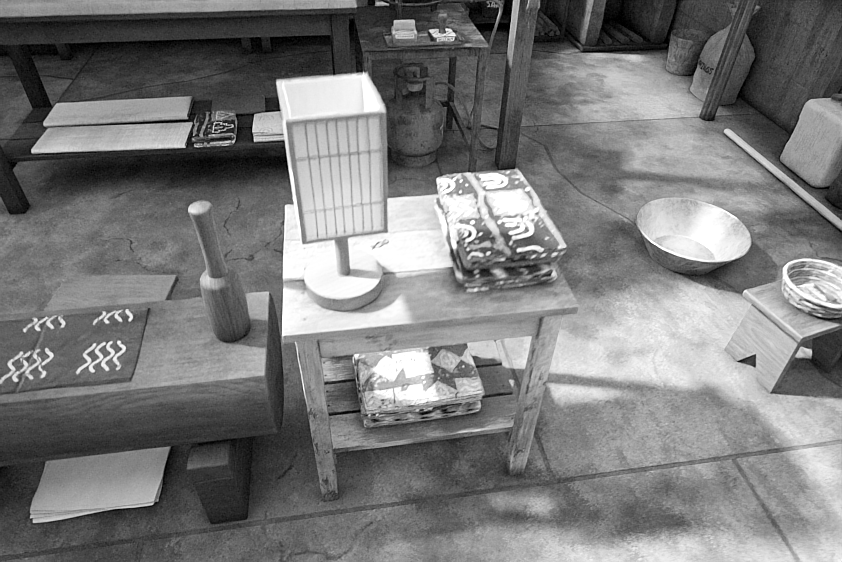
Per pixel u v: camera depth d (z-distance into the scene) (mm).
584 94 3402
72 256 2174
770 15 3119
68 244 2229
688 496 1489
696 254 2253
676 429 1641
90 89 3317
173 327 1255
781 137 3033
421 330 1130
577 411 1682
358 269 1126
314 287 1083
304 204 927
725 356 1856
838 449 1603
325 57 3770
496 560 1357
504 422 1456
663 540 1401
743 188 2639
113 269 2122
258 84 3419
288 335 1039
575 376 1781
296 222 1299
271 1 1985
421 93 2628
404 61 3743
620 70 3699
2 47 3645
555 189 2599
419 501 1465
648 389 1748
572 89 3454
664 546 1390
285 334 1038
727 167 2782
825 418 1680
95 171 2639
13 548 1355
